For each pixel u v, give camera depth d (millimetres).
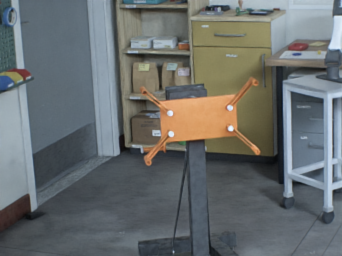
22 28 5107
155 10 6034
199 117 3624
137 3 5744
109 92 5922
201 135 3645
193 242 3838
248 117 5632
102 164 5881
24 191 5031
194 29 5611
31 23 5192
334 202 4976
